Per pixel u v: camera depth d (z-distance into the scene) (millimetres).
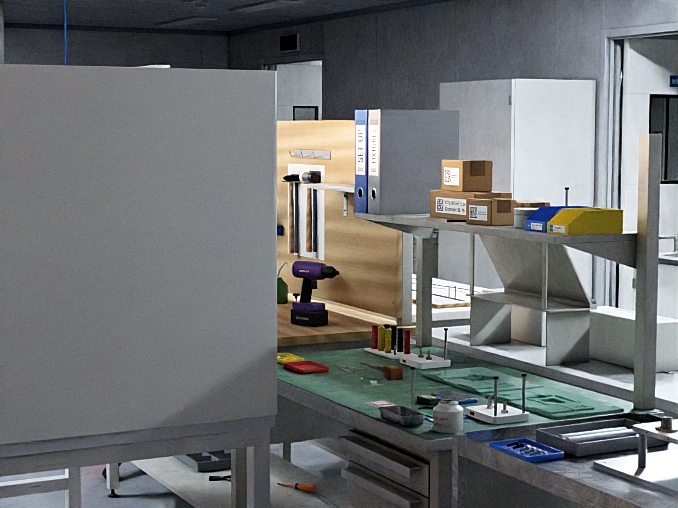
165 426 3262
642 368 3366
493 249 4347
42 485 4866
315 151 4931
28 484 4841
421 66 9733
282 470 5110
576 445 2890
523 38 8580
